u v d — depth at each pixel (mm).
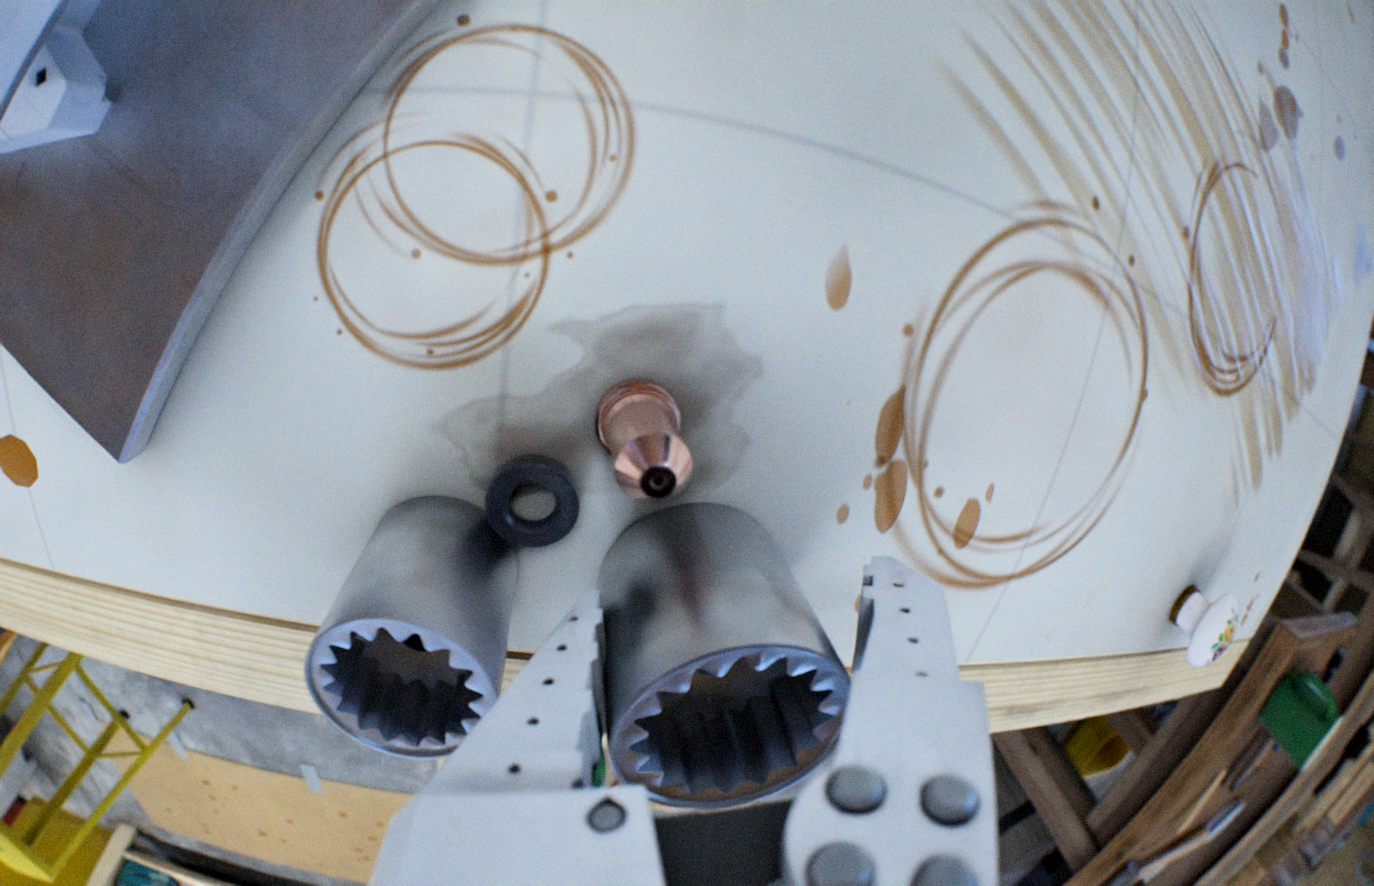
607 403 114
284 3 69
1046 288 101
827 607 141
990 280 101
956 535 131
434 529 112
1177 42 61
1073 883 476
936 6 74
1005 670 157
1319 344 92
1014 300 103
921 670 73
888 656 78
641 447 91
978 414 116
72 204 82
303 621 144
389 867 52
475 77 87
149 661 154
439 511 119
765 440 120
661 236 101
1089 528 131
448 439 120
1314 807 322
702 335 110
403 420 118
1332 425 107
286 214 97
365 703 104
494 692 93
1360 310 79
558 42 84
